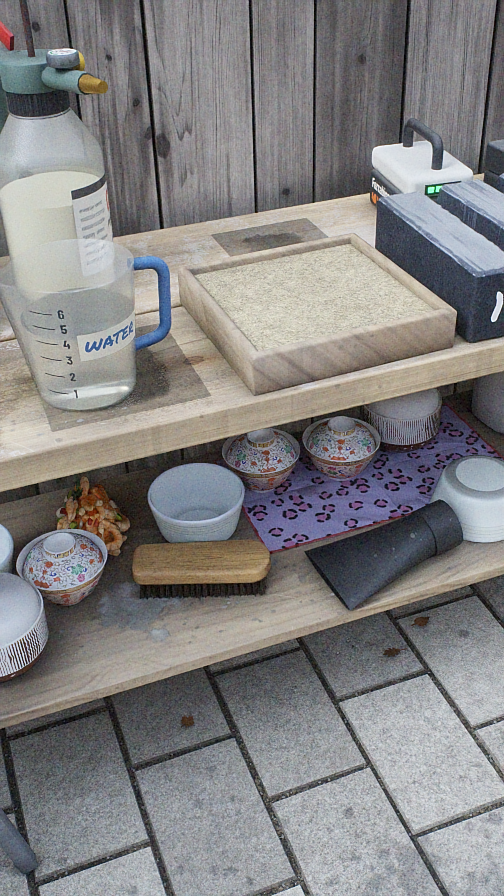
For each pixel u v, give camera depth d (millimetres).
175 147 1271
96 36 1161
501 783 1301
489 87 1393
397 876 1196
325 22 1253
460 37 1333
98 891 1194
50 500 1409
